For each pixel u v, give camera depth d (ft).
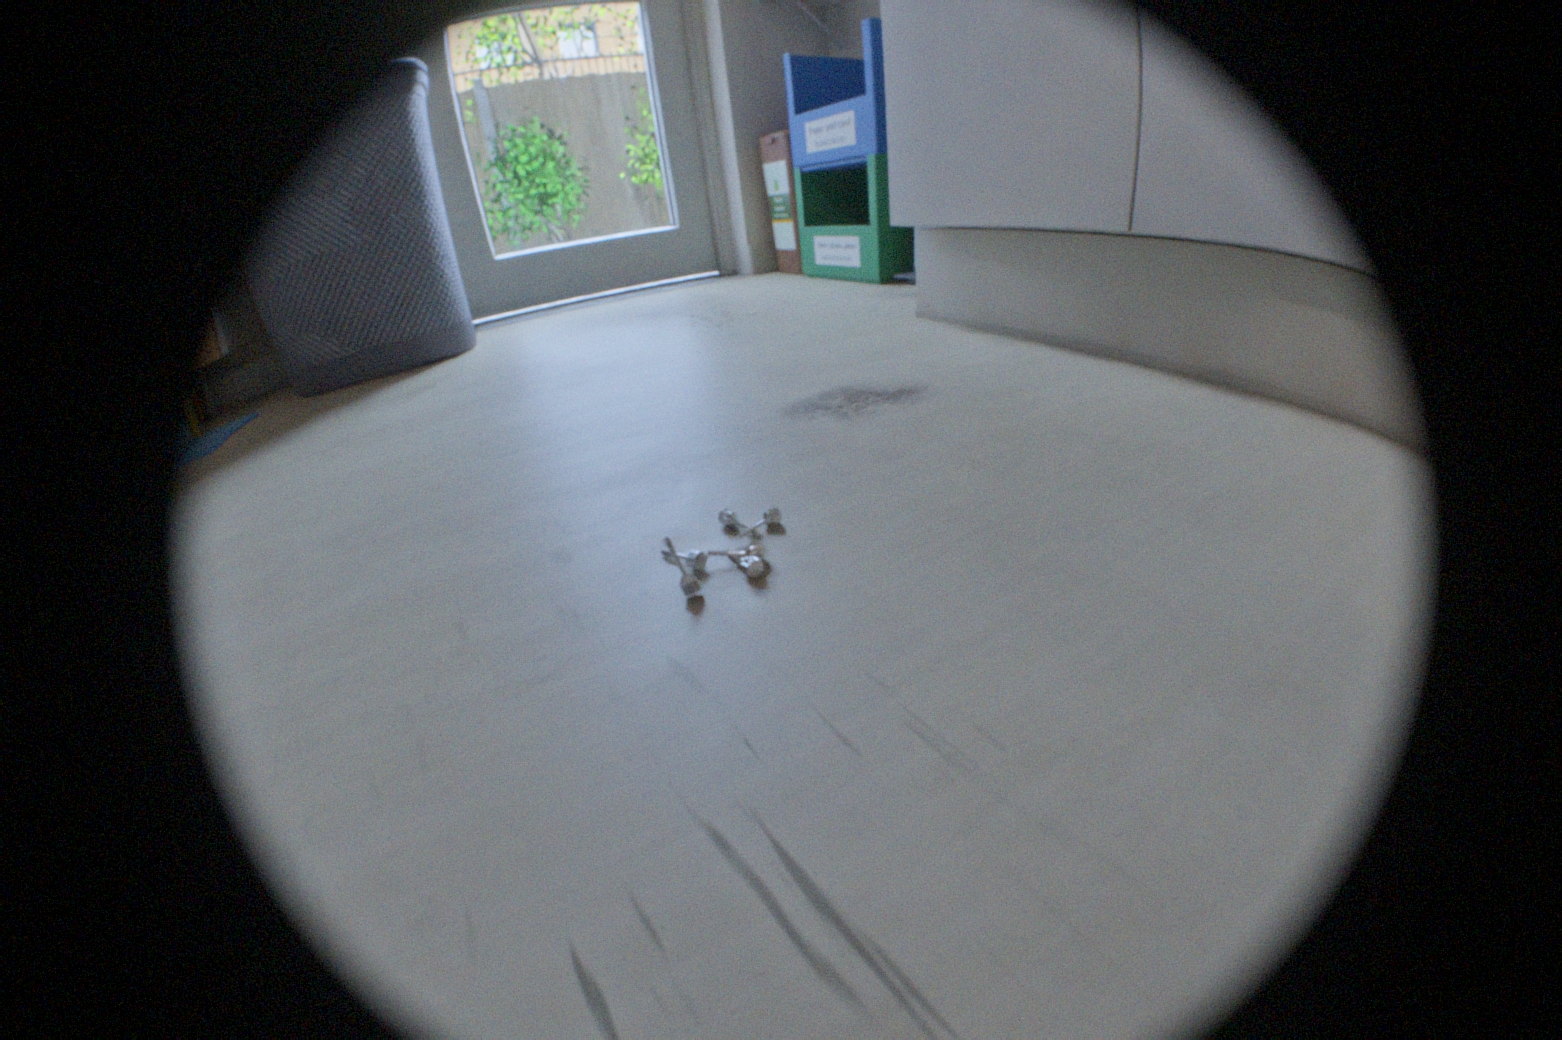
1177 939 0.504
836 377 2.257
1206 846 0.582
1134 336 2.111
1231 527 1.117
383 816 0.711
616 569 1.198
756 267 5.635
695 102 5.061
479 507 1.535
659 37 4.635
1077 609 0.956
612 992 0.521
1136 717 0.750
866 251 4.234
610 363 2.866
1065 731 0.747
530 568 1.234
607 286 5.460
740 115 4.913
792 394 2.120
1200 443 1.471
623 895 0.611
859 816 0.675
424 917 0.588
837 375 2.280
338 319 3.125
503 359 3.329
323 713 0.888
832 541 1.214
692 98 5.051
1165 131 1.553
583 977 0.534
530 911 0.597
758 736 0.792
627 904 0.602
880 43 3.381
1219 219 1.537
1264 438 1.470
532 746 0.809
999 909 0.562
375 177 2.868
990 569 1.077
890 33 2.274
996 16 1.831
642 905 0.600
